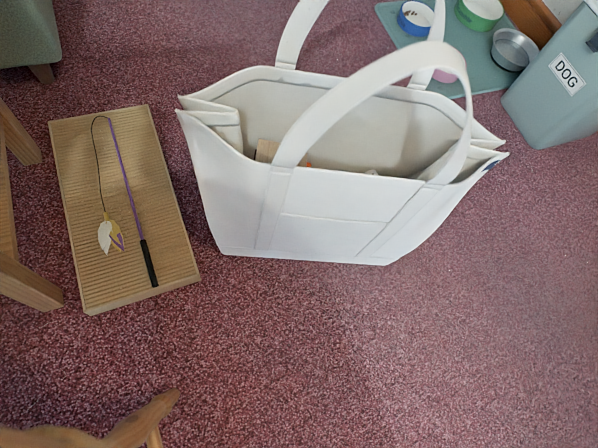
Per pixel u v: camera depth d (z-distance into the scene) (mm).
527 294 909
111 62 955
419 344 807
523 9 1327
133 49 986
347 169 825
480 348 830
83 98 897
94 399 655
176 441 653
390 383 762
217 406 687
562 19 1232
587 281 959
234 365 721
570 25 922
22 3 681
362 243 730
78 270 701
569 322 900
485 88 1188
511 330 862
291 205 586
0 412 623
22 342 670
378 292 838
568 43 938
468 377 798
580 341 885
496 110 1157
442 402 766
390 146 747
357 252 782
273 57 1069
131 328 713
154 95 939
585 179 1109
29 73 897
